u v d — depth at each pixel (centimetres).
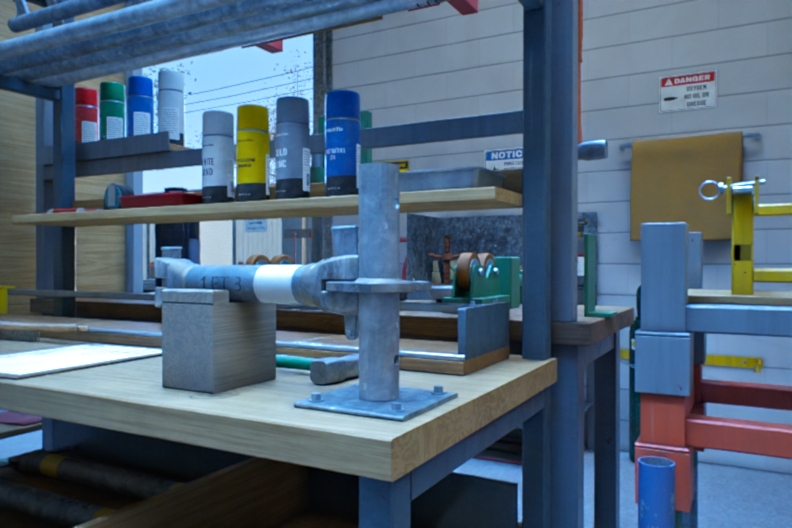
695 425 92.7
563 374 114.0
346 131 116.7
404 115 387.1
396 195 73.4
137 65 148.1
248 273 81.7
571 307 111.3
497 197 98.2
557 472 114.6
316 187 132.6
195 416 71.0
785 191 292.9
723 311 90.9
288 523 121.2
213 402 74.7
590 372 328.1
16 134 190.3
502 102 357.4
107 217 140.1
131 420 76.0
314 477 127.7
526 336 108.4
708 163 299.1
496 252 356.0
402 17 387.5
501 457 317.2
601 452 146.9
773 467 295.7
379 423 64.9
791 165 291.7
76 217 145.2
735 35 302.3
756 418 298.9
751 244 97.5
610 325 126.0
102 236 215.5
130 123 169.9
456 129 121.5
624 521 238.9
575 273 113.1
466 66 367.6
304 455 63.8
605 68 330.7
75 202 170.2
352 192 117.2
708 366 308.4
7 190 188.1
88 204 167.6
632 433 309.2
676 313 92.9
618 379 147.8
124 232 223.1
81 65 148.5
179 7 116.2
